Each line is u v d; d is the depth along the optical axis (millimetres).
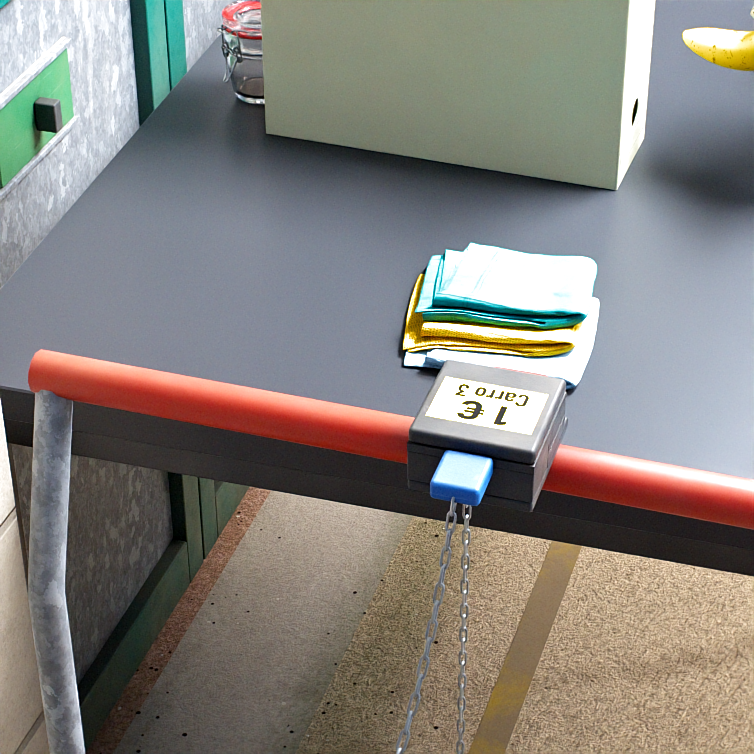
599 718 2285
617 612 2439
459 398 1087
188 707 2303
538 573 2503
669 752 2238
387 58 1635
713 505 1092
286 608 2449
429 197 1621
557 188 1633
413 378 1401
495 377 1104
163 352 1430
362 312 1474
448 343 1414
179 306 1483
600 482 1108
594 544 1331
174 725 2279
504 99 1618
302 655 2377
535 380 1101
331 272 1523
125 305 1484
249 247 1555
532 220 1589
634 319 1464
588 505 1301
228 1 2297
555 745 2249
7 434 1432
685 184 1638
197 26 2218
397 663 2365
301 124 1699
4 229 1842
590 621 2426
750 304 1481
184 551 2423
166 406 1178
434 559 2527
